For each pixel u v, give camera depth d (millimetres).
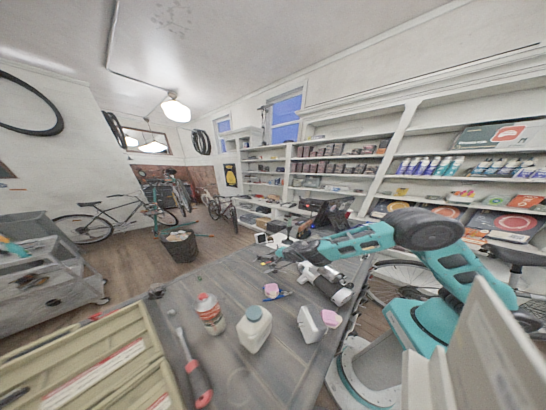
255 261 801
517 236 1152
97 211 2290
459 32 1042
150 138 3905
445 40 1088
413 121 1347
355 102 1329
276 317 497
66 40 1372
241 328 340
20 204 1894
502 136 981
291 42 1347
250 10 1084
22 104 1649
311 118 1642
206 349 404
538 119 933
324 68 1592
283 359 386
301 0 1014
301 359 387
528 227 1127
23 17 1167
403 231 266
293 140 1982
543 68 804
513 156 1109
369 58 1359
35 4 1072
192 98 2447
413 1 1008
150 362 354
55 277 1098
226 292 595
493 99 1063
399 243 283
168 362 376
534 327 312
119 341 414
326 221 1240
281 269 740
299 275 699
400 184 1597
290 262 789
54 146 1899
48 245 1058
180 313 504
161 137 4058
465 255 272
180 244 1676
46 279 1071
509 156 1119
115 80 1985
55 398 310
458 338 176
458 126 1099
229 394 324
